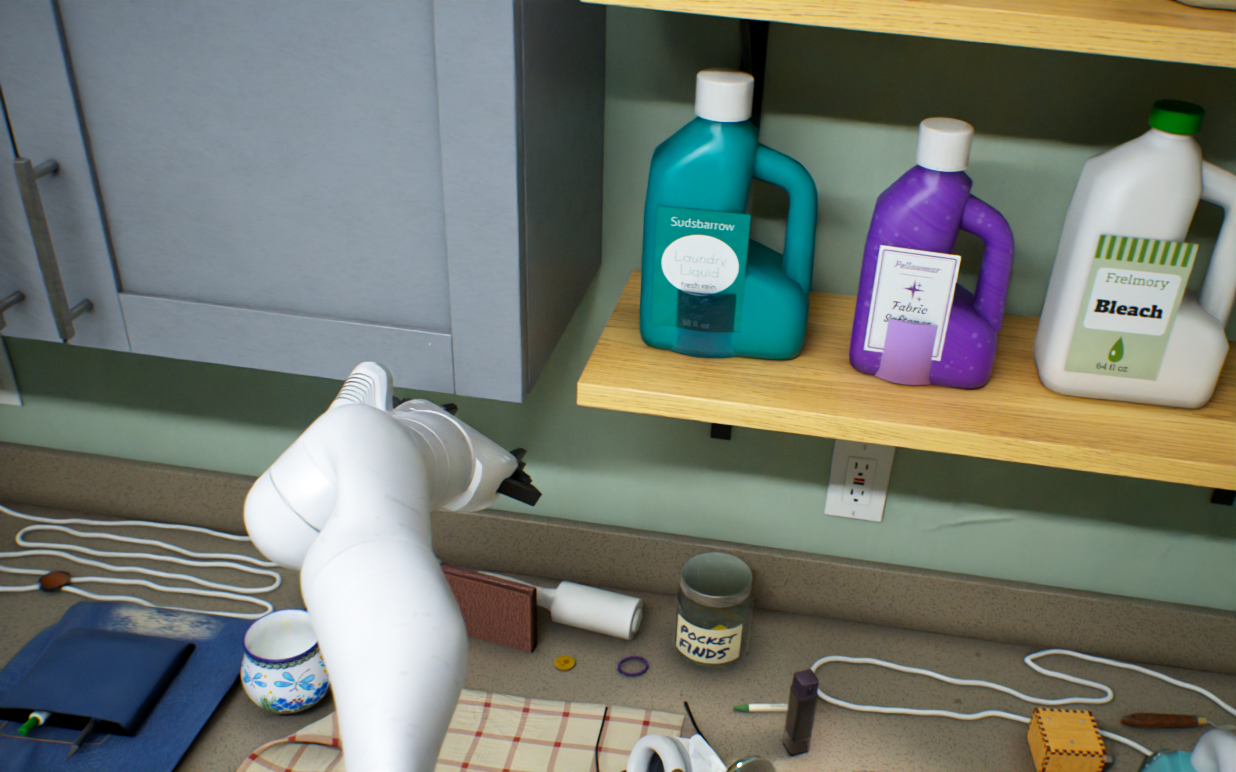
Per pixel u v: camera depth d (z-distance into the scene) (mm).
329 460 636
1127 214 974
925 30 835
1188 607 1383
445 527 1463
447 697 536
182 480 1481
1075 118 1108
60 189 945
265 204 936
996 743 1294
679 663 1368
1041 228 1170
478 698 1294
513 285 935
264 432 1445
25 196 907
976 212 1006
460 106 861
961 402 1052
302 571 599
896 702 1338
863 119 1136
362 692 515
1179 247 982
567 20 969
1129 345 1035
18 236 975
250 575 1450
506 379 983
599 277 1267
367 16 843
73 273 987
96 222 957
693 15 1106
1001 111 1114
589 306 1288
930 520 1377
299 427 1433
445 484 788
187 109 901
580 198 1109
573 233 1099
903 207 996
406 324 977
